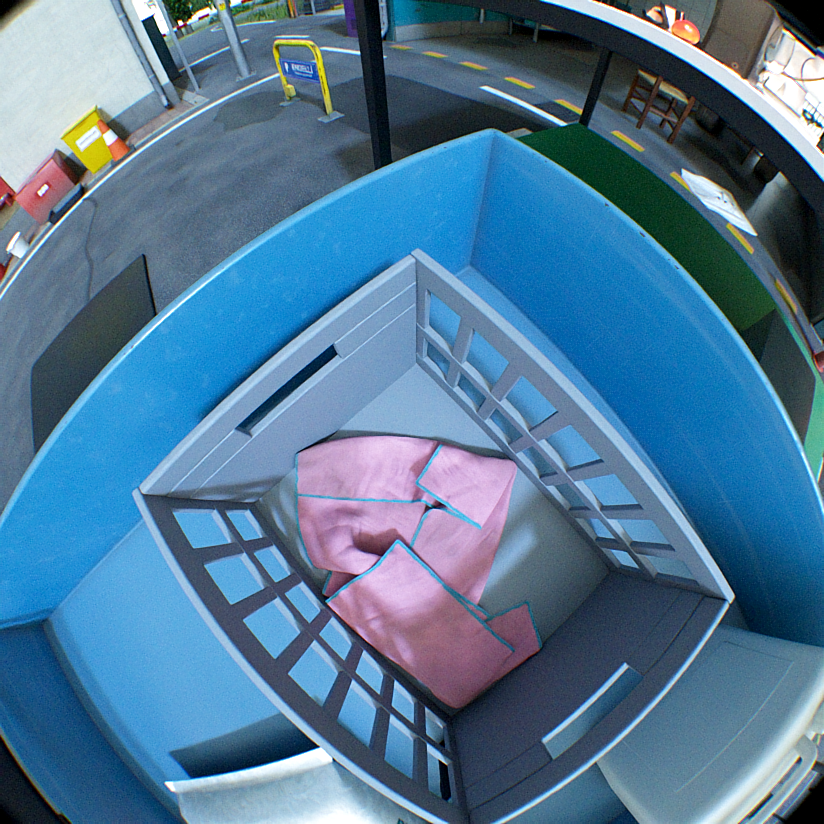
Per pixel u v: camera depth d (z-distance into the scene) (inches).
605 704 11.78
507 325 8.65
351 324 9.86
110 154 69.38
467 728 10.36
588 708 11.86
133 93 61.63
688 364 10.15
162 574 15.11
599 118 58.52
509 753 7.41
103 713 11.56
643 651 7.49
